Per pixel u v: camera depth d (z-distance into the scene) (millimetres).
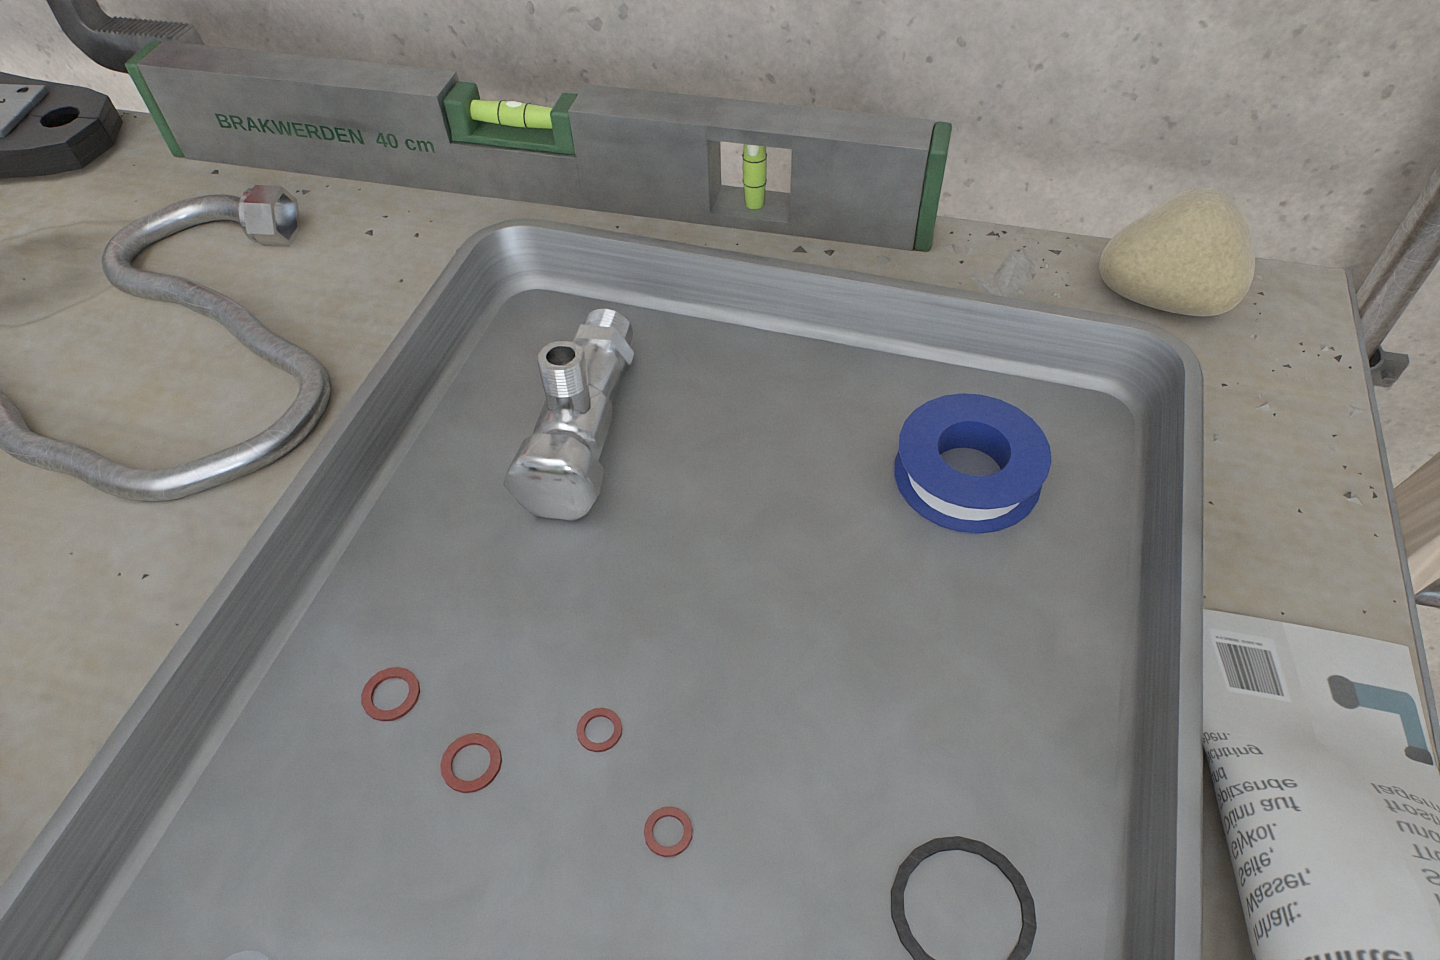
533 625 327
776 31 488
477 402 391
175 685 292
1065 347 380
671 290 417
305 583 337
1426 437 576
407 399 379
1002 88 480
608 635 324
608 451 373
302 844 285
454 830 286
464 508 359
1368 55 426
